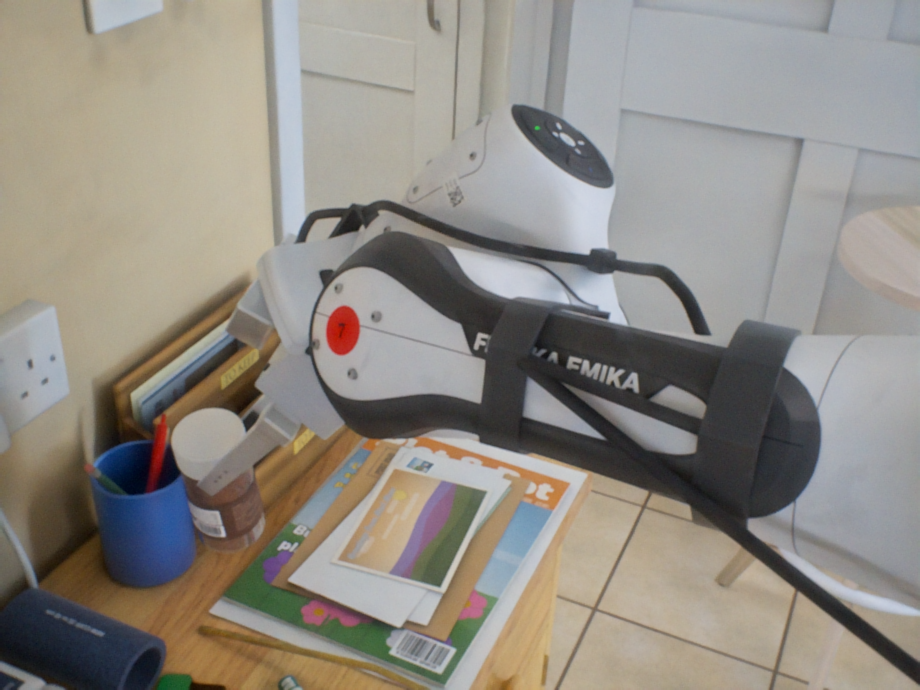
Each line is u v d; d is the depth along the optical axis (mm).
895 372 404
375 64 2293
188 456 774
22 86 821
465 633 910
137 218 982
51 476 963
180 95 996
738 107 1924
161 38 952
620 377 430
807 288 2031
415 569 959
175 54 975
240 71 1072
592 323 445
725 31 1872
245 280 1176
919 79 1793
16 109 821
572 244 571
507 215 581
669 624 2039
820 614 2079
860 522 399
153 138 975
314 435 1085
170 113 989
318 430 717
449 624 915
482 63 2192
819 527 406
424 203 606
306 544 991
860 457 396
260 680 869
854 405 400
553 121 598
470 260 529
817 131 1892
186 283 1077
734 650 1992
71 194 897
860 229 1690
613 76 1982
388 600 927
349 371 505
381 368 497
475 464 1105
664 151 2026
